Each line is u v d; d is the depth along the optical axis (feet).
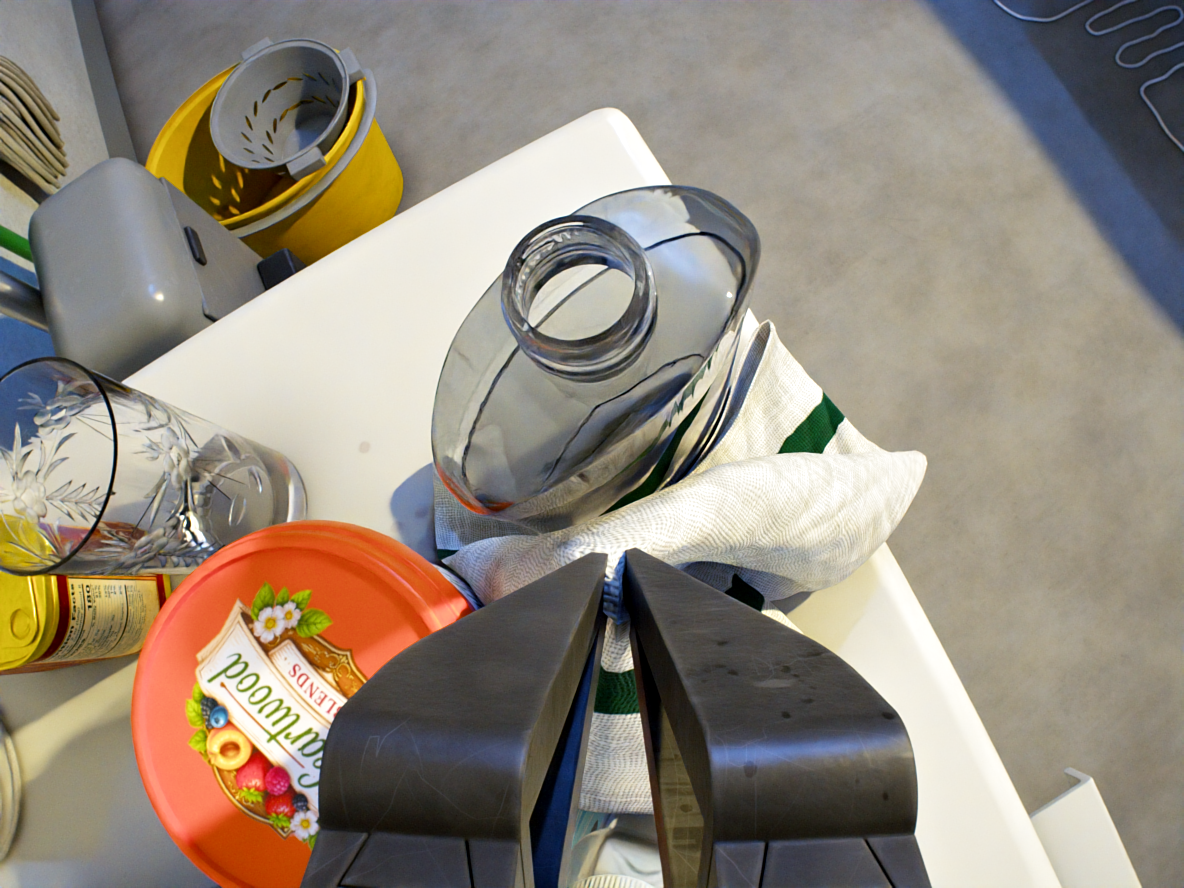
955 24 4.049
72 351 1.944
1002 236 3.806
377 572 0.668
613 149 1.123
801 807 0.217
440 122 4.350
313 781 0.654
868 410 3.752
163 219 2.093
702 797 0.234
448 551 1.009
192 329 2.078
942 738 0.926
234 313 1.170
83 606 0.897
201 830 0.659
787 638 0.301
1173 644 3.343
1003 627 3.487
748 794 0.218
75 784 1.067
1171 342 3.589
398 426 1.092
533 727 0.235
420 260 1.133
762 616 0.328
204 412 1.139
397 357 1.111
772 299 3.911
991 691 3.444
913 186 3.916
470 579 0.839
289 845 0.646
